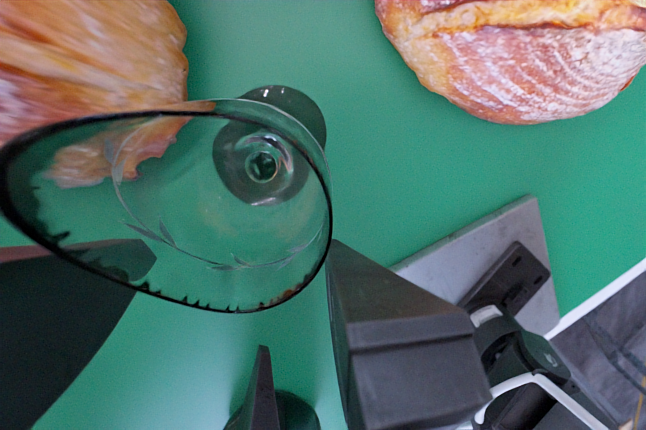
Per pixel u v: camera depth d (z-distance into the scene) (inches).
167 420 9.21
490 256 13.39
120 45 4.66
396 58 8.57
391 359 2.23
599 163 15.15
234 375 9.82
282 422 9.90
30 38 4.18
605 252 18.72
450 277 12.77
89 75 4.56
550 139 13.02
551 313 17.54
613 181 16.28
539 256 14.96
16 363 2.50
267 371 5.17
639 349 116.95
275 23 6.47
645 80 14.24
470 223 12.86
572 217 15.86
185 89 5.68
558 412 8.97
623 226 18.53
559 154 13.63
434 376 2.30
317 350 11.50
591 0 6.54
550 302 17.03
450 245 12.09
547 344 12.30
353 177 9.58
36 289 2.57
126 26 4.66
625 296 90.60
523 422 9.79
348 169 9.38
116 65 4.68
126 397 8.33
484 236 12.75
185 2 5.70
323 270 10.34
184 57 5.45
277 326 10.13
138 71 4.88
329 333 11.50
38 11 4.17
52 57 4.32
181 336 8.31
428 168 10.86
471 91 8.18
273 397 5.02
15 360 2.49
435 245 12.14
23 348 2.52
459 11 6.42
